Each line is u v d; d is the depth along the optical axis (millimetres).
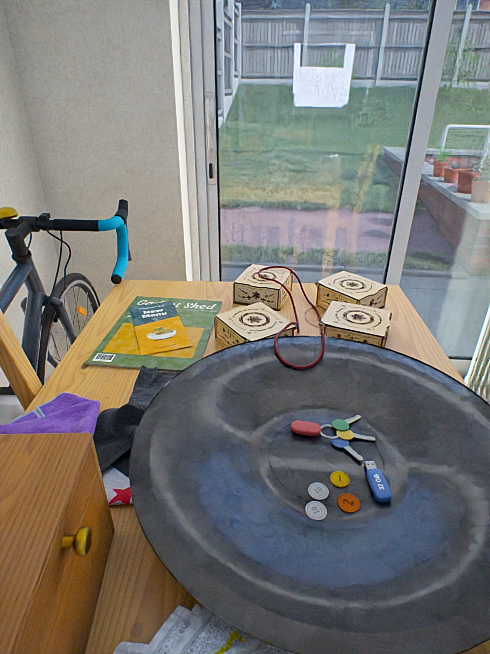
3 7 1287
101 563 437
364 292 932
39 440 404
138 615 411
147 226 1598
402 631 339
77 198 1572
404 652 326
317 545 433
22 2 1279
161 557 393
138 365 772
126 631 398
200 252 1756
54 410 665
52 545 318
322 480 516
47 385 727
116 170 1506
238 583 376
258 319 824
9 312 1415
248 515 461
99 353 805
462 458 521
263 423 602
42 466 377
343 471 528
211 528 432
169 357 795
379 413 613
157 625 403
